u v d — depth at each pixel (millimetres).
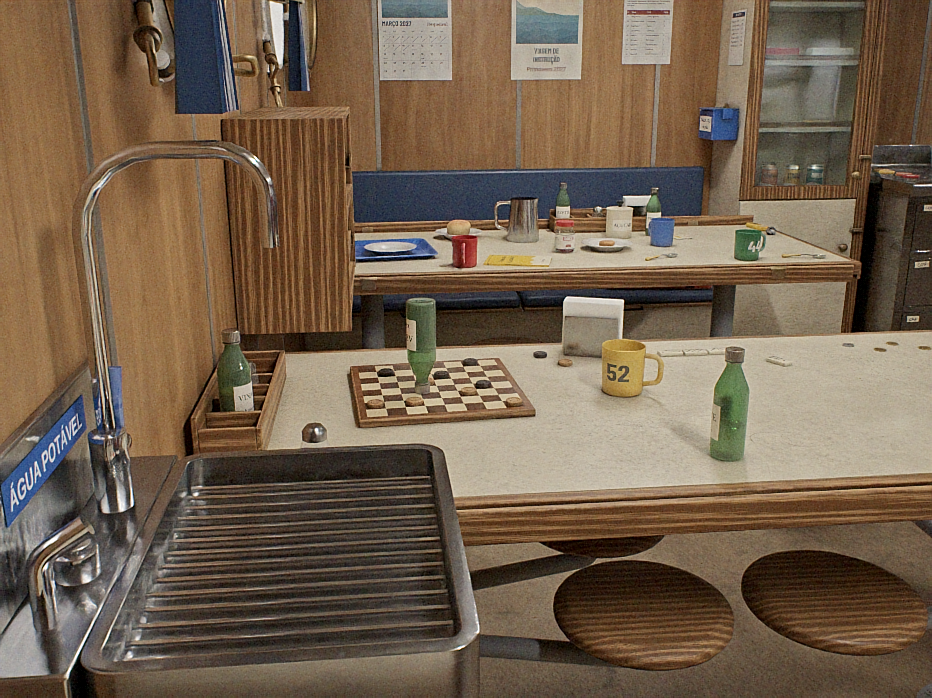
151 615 754
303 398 1639
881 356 1869
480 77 3806
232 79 1108
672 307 3759
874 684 2026
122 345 1050
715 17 3839
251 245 1874
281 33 2954
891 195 3647
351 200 2544
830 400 1619
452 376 1710
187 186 1454
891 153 4074
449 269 2720
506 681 2041
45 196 818
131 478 854
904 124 4059
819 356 1871
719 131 3700
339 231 1886
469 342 3708
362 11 3684
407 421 1508
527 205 3113
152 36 1102
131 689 623
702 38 3858
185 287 1414
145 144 767
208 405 1442
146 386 1153
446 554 801
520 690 2011
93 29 980
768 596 1555
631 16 3797
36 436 740
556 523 1243
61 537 654
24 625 672
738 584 2424
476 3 3721
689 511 1260
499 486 1286
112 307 1016
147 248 1183
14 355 735
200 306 1528
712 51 3878
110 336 997
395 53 3739
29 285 773
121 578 735
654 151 3971
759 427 1497
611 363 1623
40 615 661
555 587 2414
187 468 952
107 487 836
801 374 1759
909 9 3917
